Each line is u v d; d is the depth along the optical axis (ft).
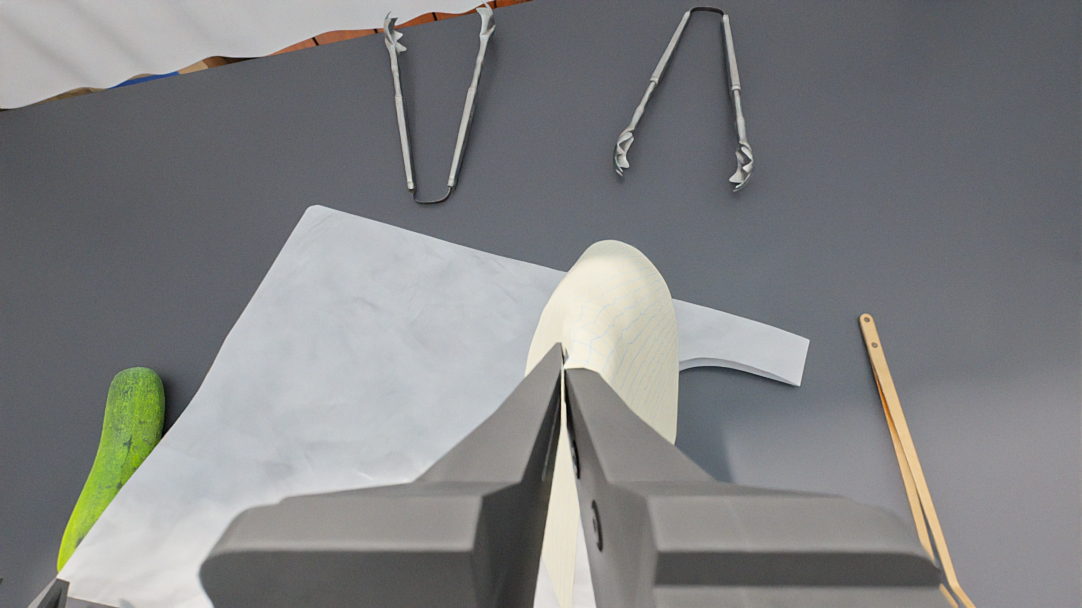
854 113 1.524
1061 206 1.338
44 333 1.540
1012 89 1.495
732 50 1.607
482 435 0.269
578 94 1.674
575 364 0.356
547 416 0.304
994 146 1.429
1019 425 1.147
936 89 1.525
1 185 1.807
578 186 1.532
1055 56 1.524
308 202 1.623
